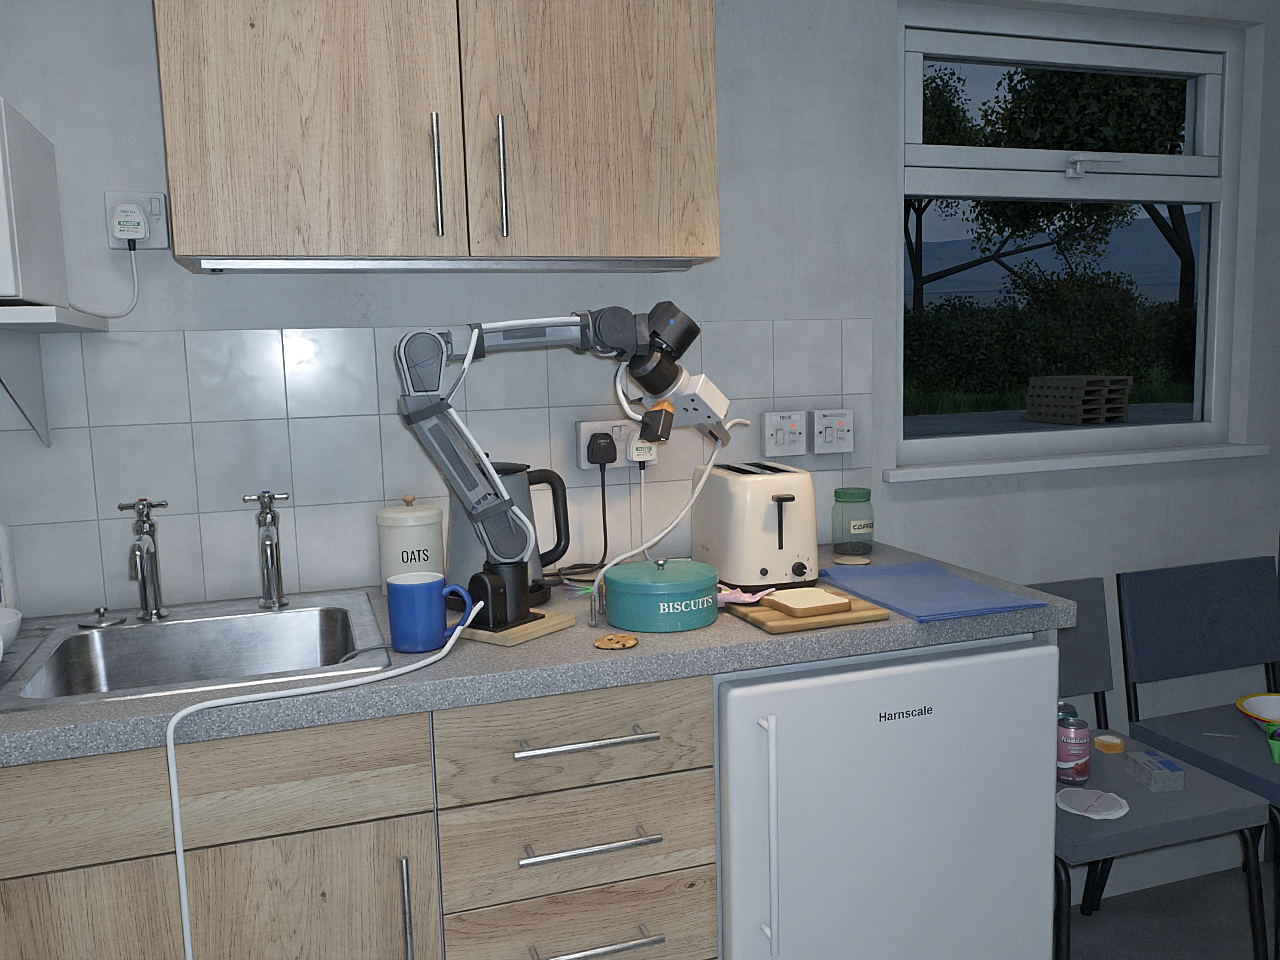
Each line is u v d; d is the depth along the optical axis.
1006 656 1.561
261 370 1.739
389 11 1.467
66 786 1.205
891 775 1.517
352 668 1.335
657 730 1.434
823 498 2.101
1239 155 2.415
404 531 1.721
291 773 1.284
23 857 1.198
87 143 1.631
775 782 1.406
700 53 1.617
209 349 1.710
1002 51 2.196
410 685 1.278
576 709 1.393
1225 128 2.394
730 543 1.698
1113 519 2.351
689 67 1.614
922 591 1.660
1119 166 2.322
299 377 1.759
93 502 1.681
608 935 1.445
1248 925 2.334
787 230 2.022
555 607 1.645
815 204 2.035
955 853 1.569
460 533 1.637
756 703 1.433
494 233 1.547
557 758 1.392
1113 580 2.371
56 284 1.523
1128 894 2.479
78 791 1.209
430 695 1.288
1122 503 2.355
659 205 1.623
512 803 1.379
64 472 1.663
